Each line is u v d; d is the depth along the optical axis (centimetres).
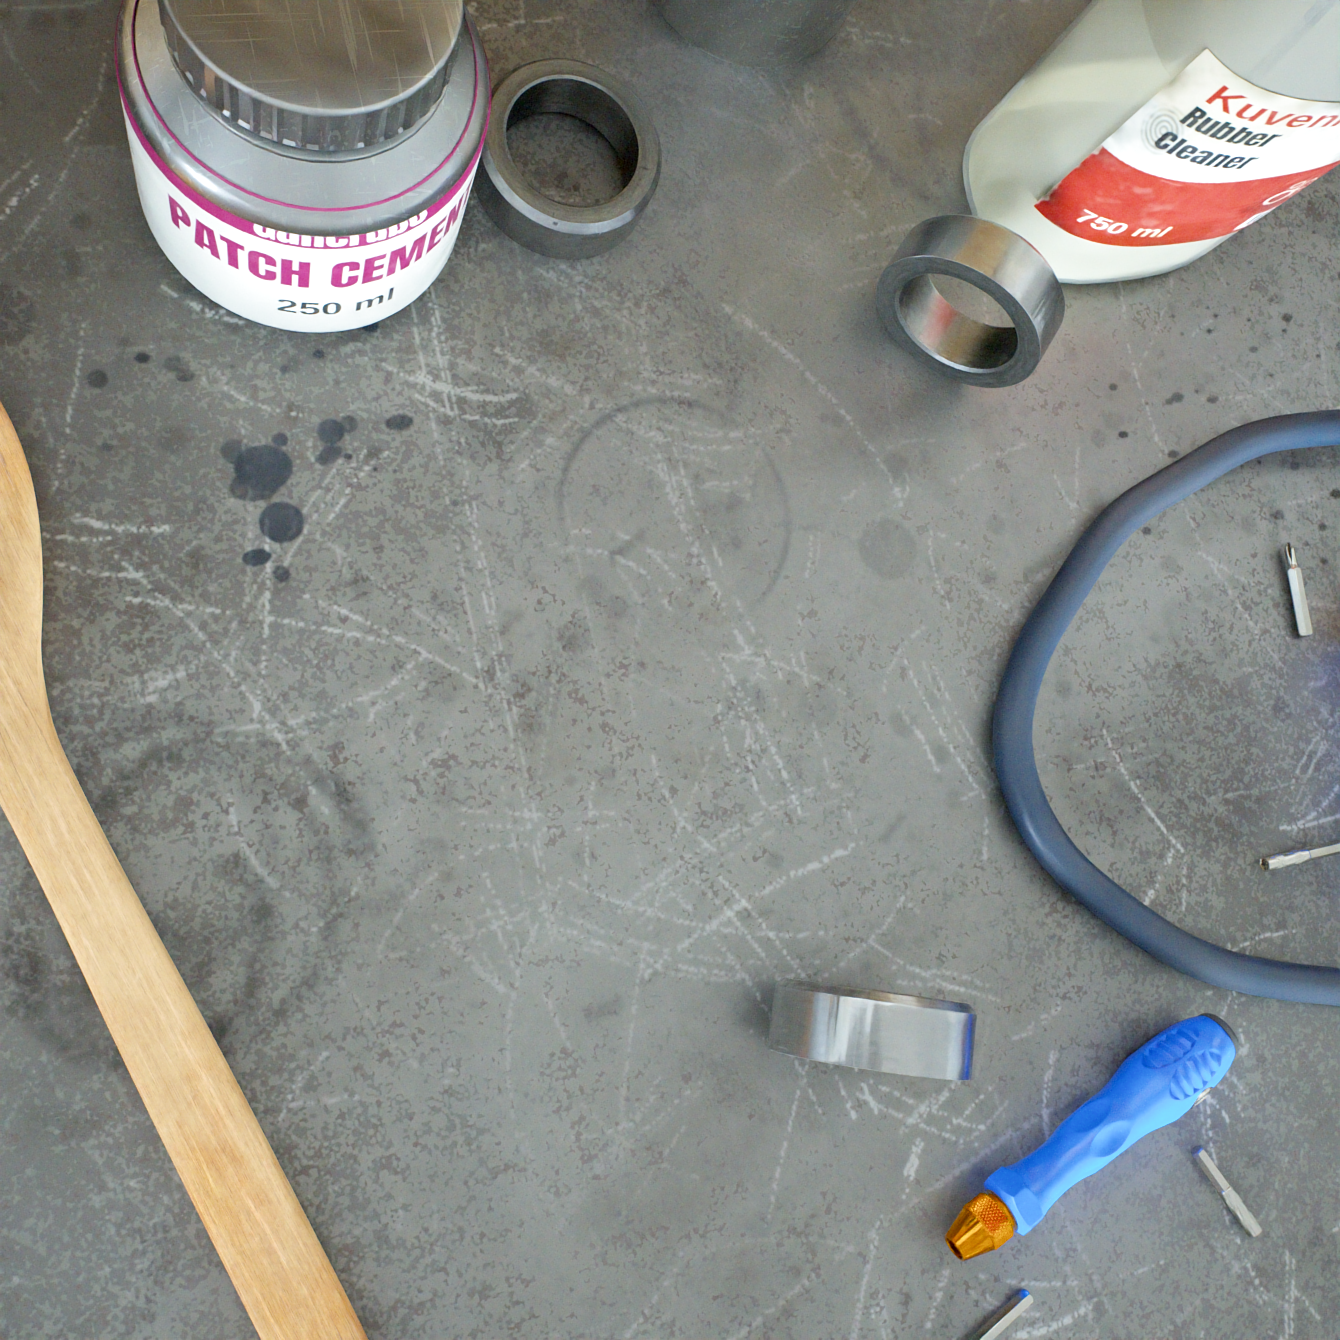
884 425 39.2
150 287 33.8
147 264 33.9
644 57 38.9
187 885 31.9
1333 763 41.8
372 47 27.0
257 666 33.1
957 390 40.1
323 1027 32.2
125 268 33.7
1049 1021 37.6
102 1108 30.6
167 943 31.5
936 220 36.4
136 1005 30.0
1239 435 41.1
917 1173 35.8
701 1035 34.8
